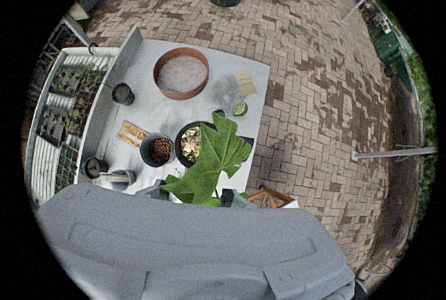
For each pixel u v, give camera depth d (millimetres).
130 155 559
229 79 654
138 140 562
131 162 557
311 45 1821
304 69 1729
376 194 1721
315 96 1700
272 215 106
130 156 559
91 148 494
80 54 686
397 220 1791
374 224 1665
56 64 596
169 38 1531
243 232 83
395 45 1606
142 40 621
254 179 1478
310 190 1550
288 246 77
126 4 1517
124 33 1460
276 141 1554
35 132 527
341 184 1624
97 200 69
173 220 79
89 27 1388
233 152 170
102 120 535
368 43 2197
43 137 552
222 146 165
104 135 549
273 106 1594
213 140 160
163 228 70
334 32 1987
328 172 1612
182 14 1599
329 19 2037
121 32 1456
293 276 53
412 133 2161
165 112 600
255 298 52
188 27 1582
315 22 1936
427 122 1195
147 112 589
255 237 80
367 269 1571
